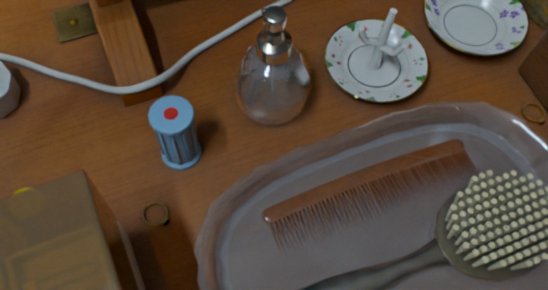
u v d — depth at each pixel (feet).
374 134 1.467
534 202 1.227
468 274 1.225
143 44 1.482
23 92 1.497
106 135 1.438
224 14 1.665
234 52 1.592
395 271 1.217
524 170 1.426
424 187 1.357
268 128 1.465
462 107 1.521
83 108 1.477
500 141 1.469
